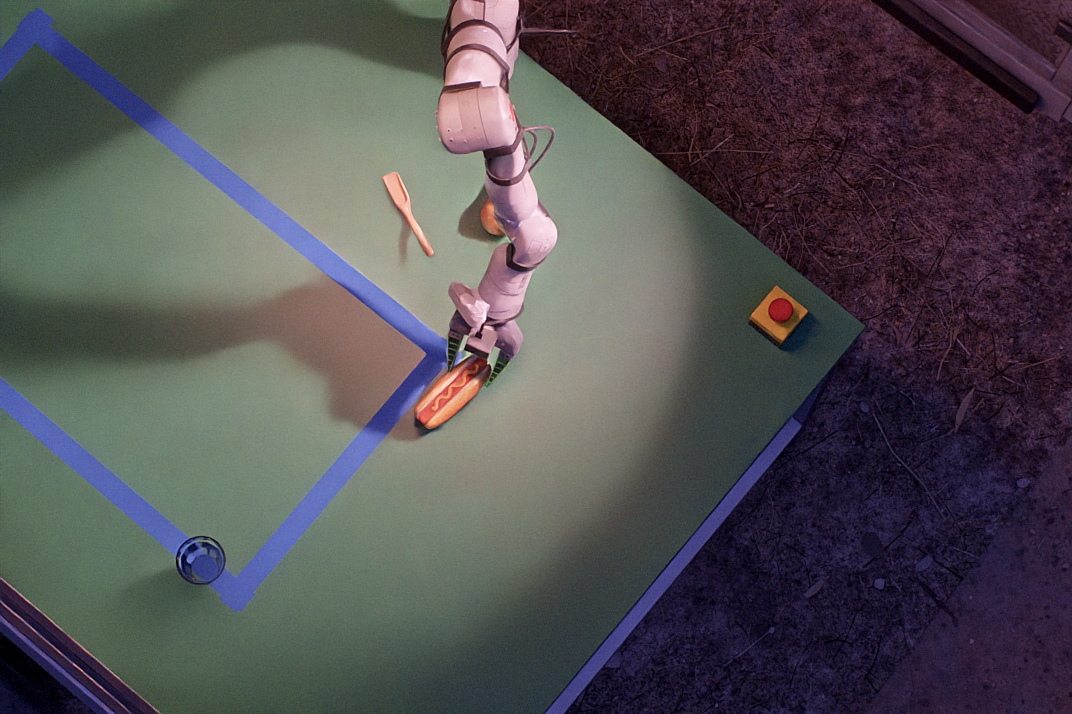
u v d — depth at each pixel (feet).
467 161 17.170
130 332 16.896
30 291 16.934
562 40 20.419
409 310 16.966
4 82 17.204
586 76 20.366
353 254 17.030
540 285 17.018
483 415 16.842
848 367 19.960
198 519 16.668
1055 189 20.273
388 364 16.893
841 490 19.773
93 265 16.977
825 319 17.017
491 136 15.070
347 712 16.451
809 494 19.761
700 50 20.428
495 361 16.627
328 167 17.141
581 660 16.548
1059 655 19.559
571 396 16.879
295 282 16.985
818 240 20.150
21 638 14.175
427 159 17.167
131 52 17.264
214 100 17.213
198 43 17.287
